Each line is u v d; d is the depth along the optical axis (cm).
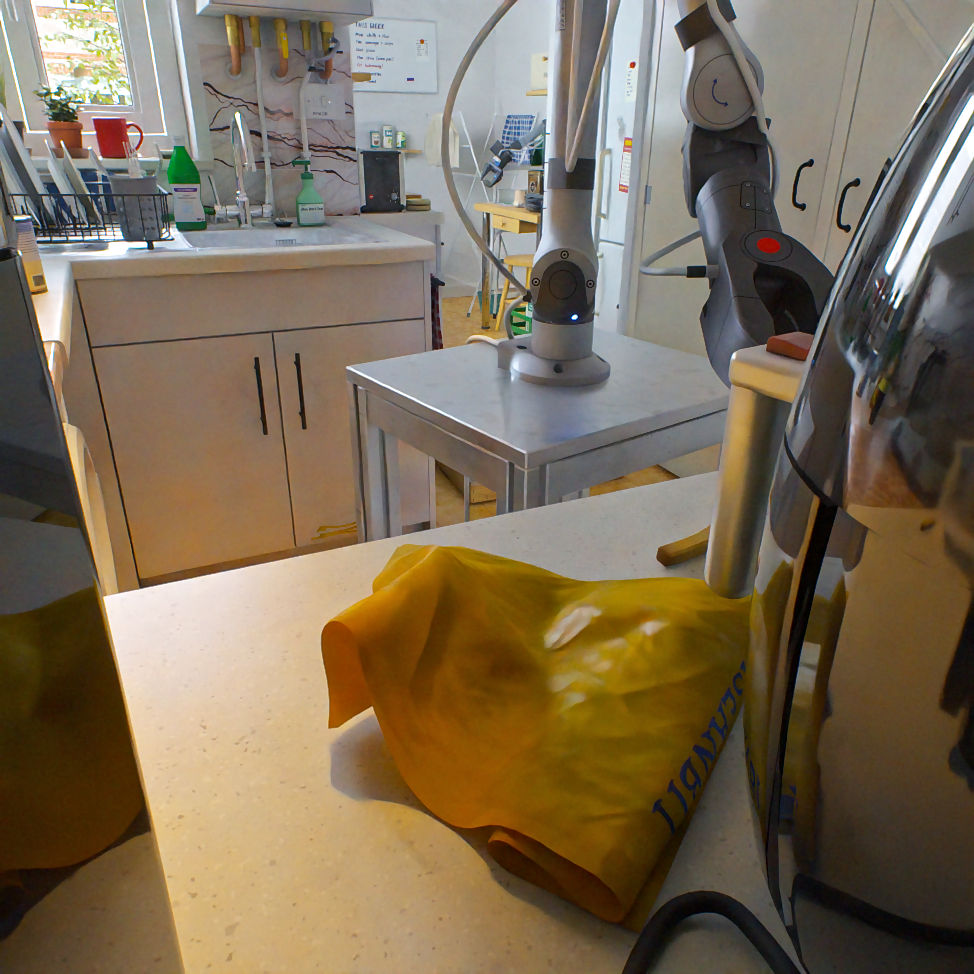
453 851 29.7
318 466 199.2
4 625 10.7
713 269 65.0
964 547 14.6
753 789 24.1
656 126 264.1
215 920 27.1
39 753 11.6
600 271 358.4
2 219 11.0
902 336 16.1
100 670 13.5
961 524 14.6
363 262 180.7
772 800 22.1
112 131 203.5
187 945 26.3
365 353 193.0
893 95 186.4
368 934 26.7
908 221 16.5
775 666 21.0
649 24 257.5
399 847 29.8
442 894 28.0
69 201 173.3
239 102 212.9
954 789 15.5
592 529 53.5
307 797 32.0
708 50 67.6
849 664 17.6
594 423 69.4
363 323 191.2
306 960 25.9
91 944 13.2
